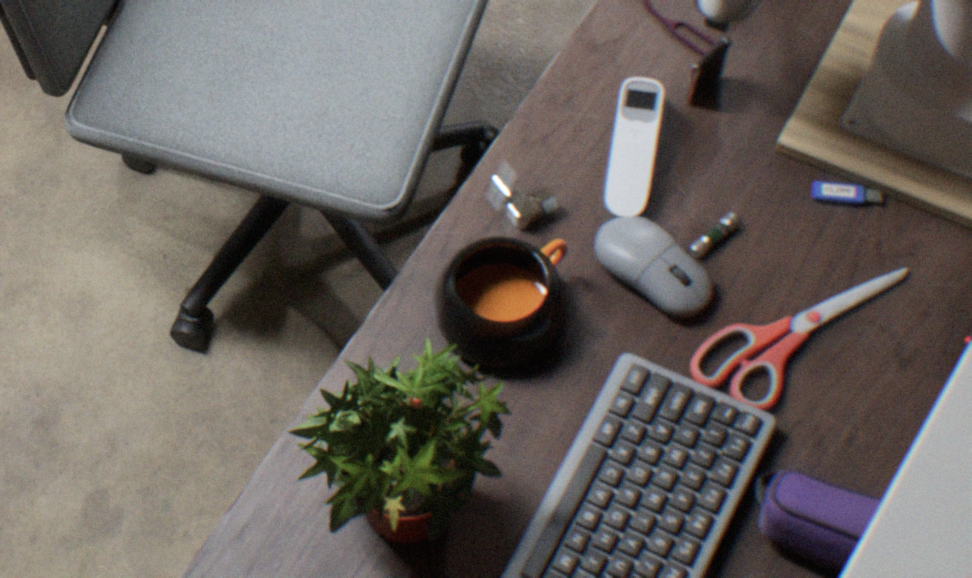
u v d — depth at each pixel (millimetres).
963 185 1515
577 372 1501
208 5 2147
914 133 1518
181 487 2294
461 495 1381
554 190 1605
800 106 1588
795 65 1633
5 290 2514
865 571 655
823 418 1439
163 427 2347
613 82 1659
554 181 1610
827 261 1516
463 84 2568
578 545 1396
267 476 1500
